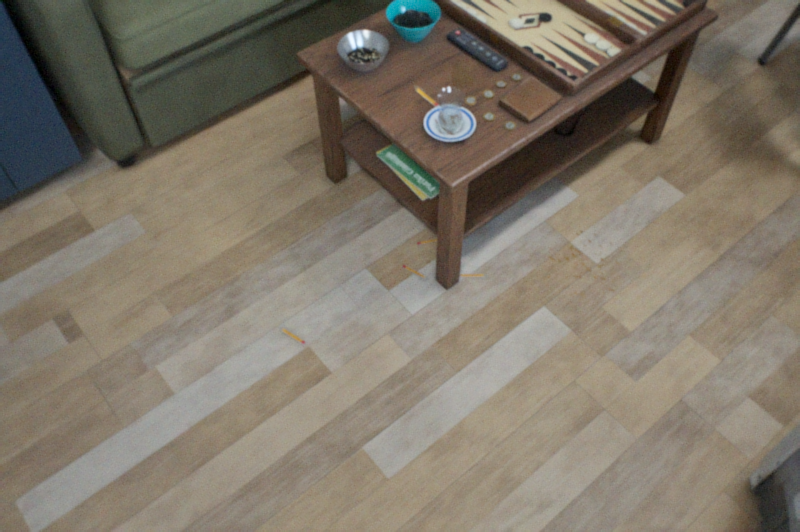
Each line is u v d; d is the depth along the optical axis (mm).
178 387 1712
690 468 1587
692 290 1859
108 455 1616
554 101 1622
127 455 1616
